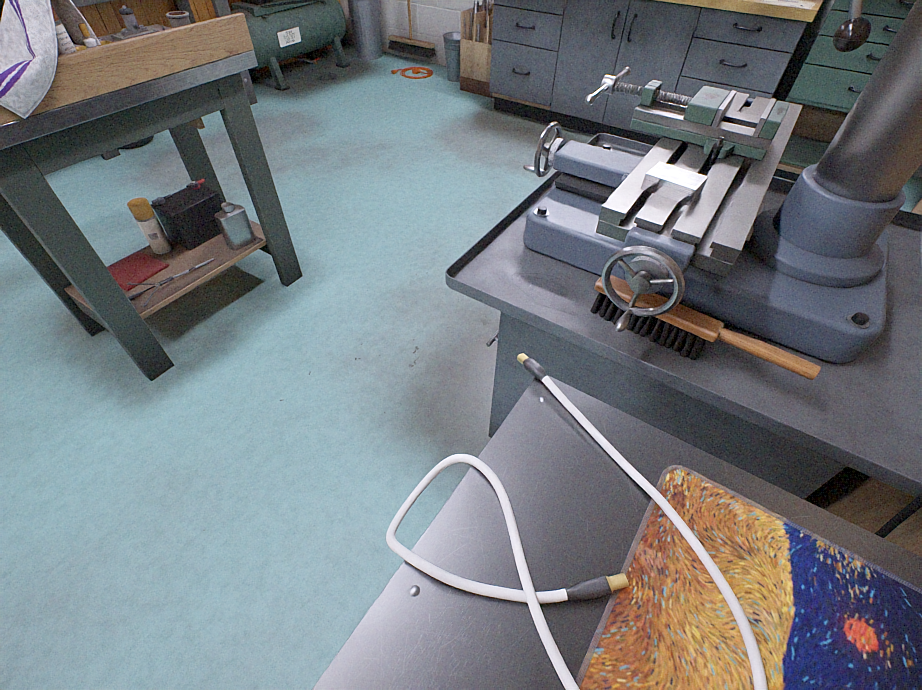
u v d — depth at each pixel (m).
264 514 1.286
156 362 1.581
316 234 2.209
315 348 1.710
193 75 1.278
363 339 1.744
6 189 1.074
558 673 0.299
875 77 0.625
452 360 1.678
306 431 1.469
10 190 1.081
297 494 1.326
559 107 2.959
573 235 0.849
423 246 2.153
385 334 1.763
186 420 1.491
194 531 1.252
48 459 1.392
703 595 0.336
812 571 0.348
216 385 1.589
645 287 0.630
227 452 1.415
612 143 1.260
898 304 0.832
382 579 1.175
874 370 0.725
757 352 0.663
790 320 0.721
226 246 1.766
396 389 1.586
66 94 1.070
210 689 1.019
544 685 0.302
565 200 0.920
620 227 0.666
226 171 2.621
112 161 2.686
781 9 2.093
